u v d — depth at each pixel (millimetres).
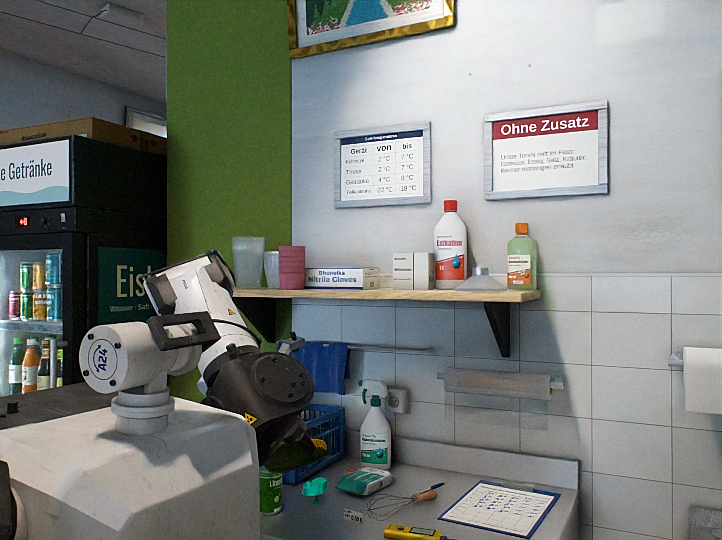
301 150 2125
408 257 1779
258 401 754
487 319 1826
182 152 2369
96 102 4855
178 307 905
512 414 1792
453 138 1879
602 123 1676
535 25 1769
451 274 1773
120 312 2243
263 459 844
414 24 1912
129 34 3893
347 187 2039
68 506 507
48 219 2134
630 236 1654
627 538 1652
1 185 2234
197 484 595
